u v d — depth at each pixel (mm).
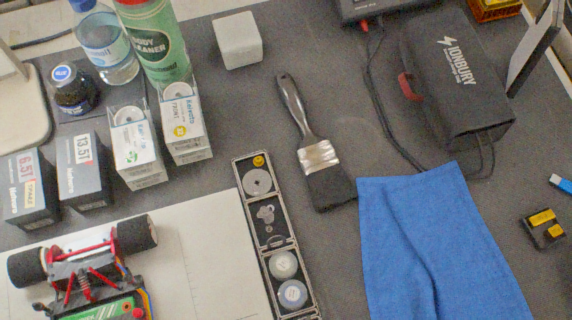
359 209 686
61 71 707
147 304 624
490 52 780
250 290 640
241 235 668
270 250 667
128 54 732
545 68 766
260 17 818
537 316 629
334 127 738
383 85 763
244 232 669
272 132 738
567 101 744
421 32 714
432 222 672
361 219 682
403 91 702
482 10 774
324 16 815
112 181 715
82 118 752
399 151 718
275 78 761
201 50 797
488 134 671
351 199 685
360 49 789
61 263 617
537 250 661
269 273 655
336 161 702
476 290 641
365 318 634
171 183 712
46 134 732
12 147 720
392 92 758
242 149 729
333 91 761
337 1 767
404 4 774
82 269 609
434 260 643
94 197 665
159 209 685
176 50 700
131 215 695
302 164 703
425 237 659
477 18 792
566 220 675
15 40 820
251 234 680
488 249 661
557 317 628
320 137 718
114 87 770
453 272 648
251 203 692
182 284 645
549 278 646
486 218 679
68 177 660
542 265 653
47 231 690
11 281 616
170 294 641
